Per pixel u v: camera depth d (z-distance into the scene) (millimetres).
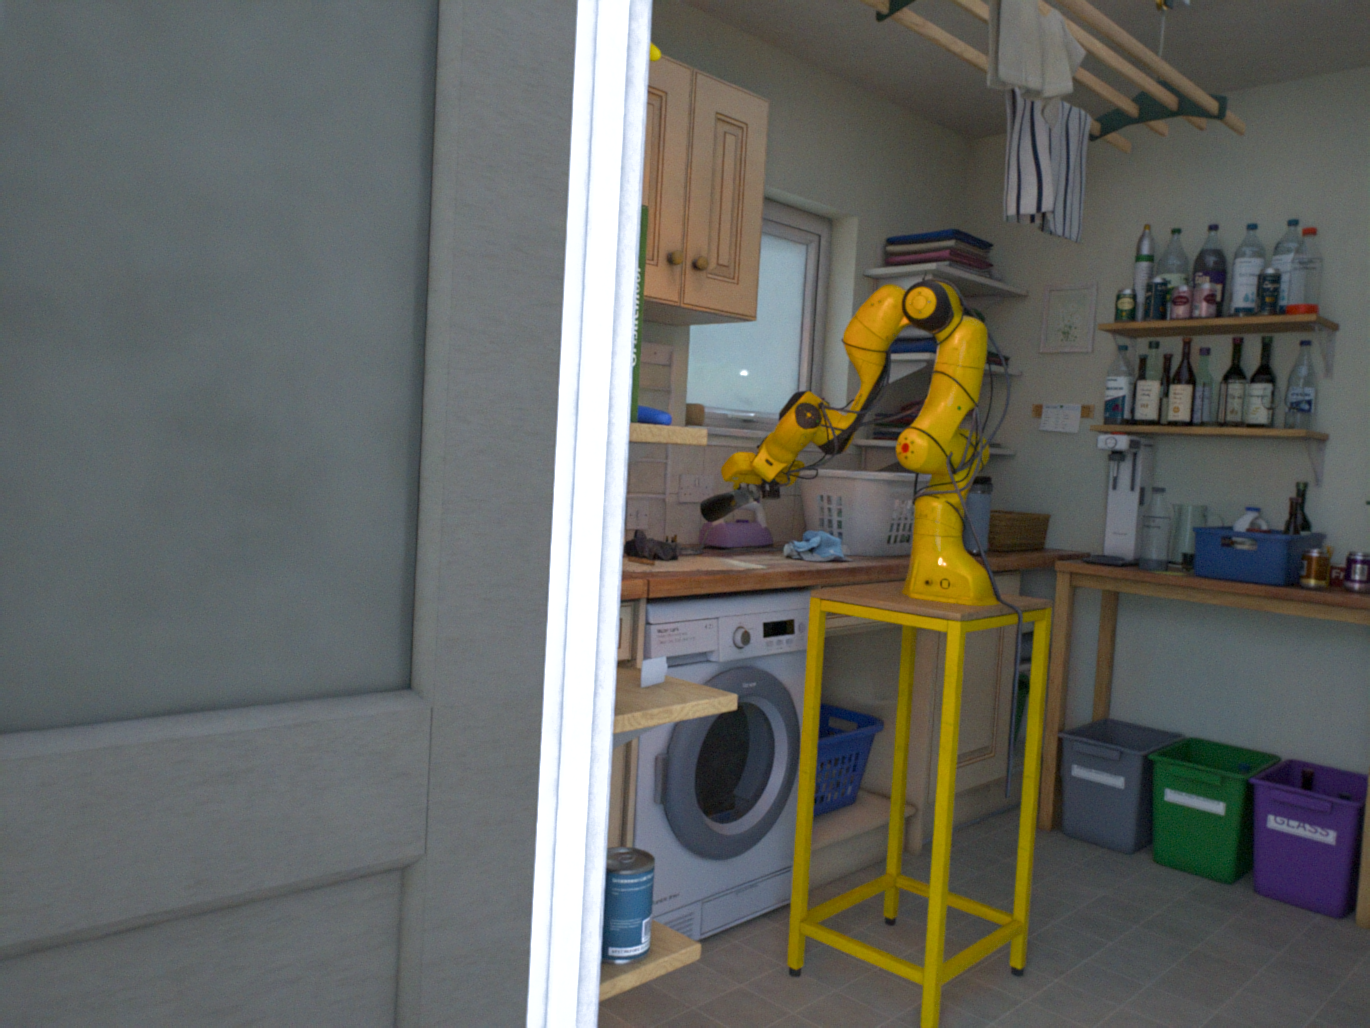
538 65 866
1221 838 3198
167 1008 752
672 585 2380
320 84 779
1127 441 3455
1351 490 3325
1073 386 3945
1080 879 3173
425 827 855
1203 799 3226
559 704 1006
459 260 835
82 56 682
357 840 819
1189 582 3243
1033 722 2510
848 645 3455
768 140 3404
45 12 668
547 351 893
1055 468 3994
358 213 805
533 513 897
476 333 849
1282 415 3460
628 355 1032
